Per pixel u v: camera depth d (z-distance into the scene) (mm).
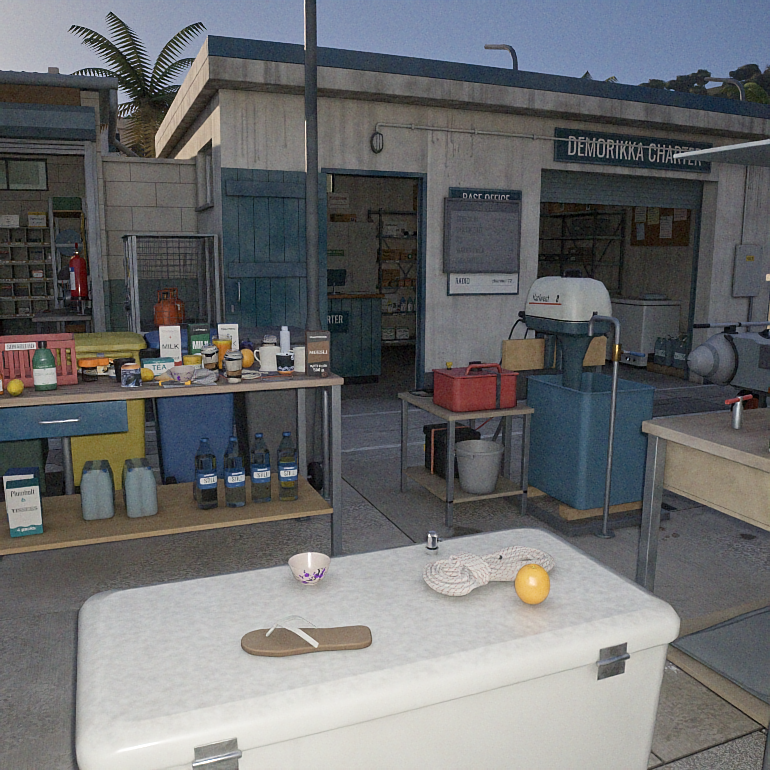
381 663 1316
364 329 7506
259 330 4125
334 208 10121
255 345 3950
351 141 5794
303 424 3602
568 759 1484
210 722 1152
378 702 1250
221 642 1383
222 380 2957
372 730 1276
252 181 5450
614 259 9922
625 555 3270
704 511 3833
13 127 5679
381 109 5842
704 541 3425
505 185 6386
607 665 1440
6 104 5653
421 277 6243
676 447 2119
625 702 1513
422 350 6358
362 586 1627
